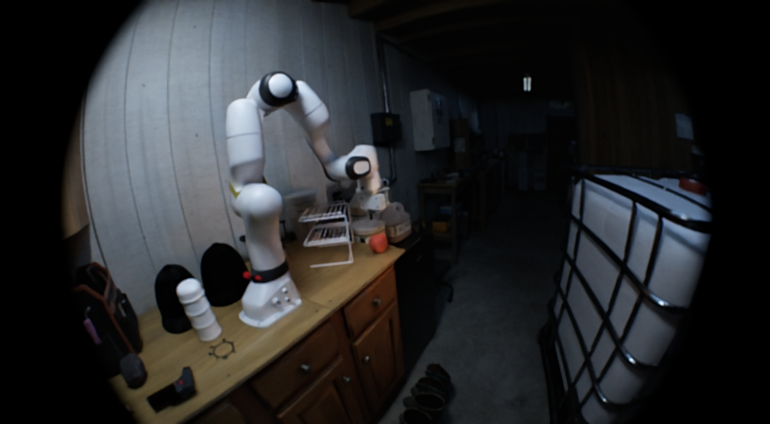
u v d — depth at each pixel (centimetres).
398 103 219.9
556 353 112.2
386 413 106.2
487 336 153.5
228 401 38.7
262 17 93.9
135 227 60.6
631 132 150.7
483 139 595.7
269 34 100.6
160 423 22.2
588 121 175.1
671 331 28.4
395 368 110.6
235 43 86.0
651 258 38.2
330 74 143.4
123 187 55.2
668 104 110.8
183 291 48.1
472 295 204.4
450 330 166.7
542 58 234.9
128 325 39.4
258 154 60.4
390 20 171.5
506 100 533.1
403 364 120.3
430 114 233.6
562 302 109.1
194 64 72.0
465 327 167.0
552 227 322.0
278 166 119.2
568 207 112.9
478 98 563.2
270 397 48.4
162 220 70.9
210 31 73.1
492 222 377.0
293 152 126.7
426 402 93.3
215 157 89.6
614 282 59.6
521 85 410.7
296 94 63.6
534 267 229.3
